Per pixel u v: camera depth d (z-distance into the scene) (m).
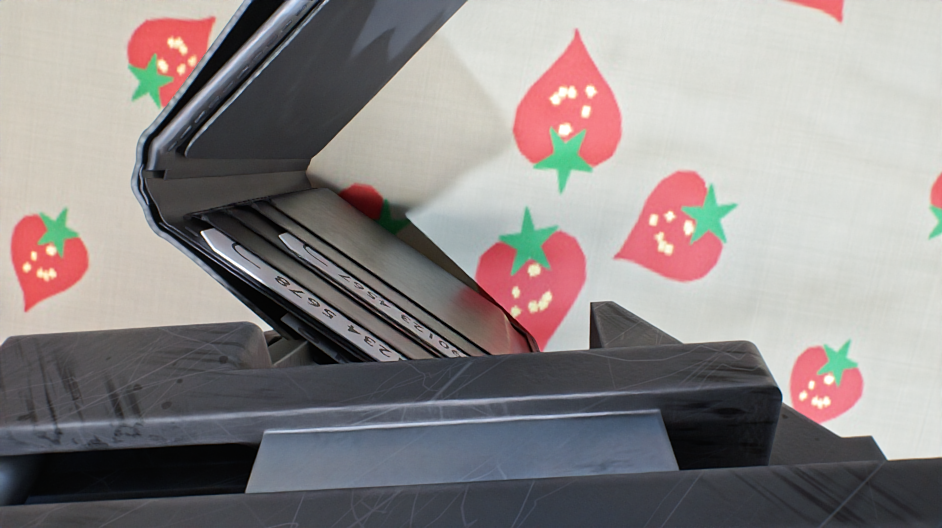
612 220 0.223
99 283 0.224
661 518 0.058
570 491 0.061
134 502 0.063
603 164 0.220
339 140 0.219
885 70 0.217
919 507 0.057
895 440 0.234
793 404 0.232
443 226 0.223
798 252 0.225
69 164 0.219
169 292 0.225
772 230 0.224
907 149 0.220
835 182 0.222
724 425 0.073
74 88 0.216
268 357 0.088
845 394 0.231
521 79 0.216
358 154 0.219
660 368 0.073
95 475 0.080
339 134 0.218
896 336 0.229
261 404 0.073
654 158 0.220
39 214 0.221
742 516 0.057
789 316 0.227
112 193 0.220
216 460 0.080
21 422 0.073
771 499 0.059
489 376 0.074
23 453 0.075
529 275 0.225
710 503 0.059
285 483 0.067
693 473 0.061
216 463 0.080
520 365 0.075
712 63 0.216
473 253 0.224
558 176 0.221
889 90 0.218
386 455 0.069
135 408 0.074
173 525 0.061
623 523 0.058
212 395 0.075
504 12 0.214
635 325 0.122
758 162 0.221
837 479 0.060
